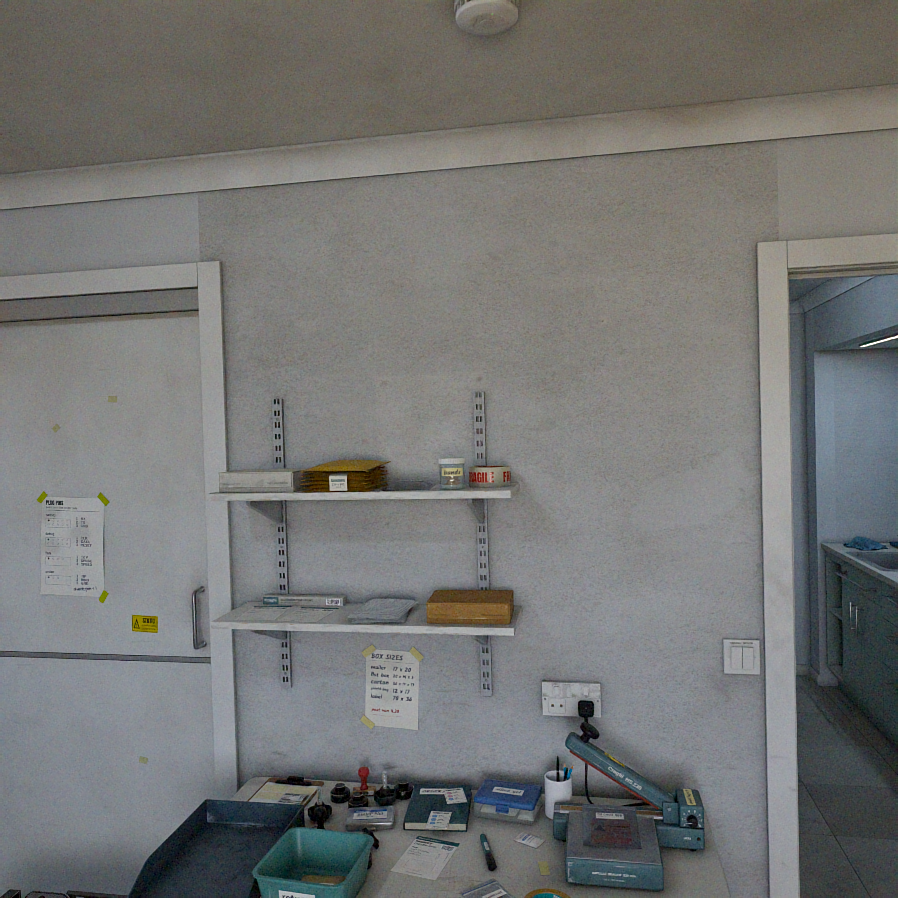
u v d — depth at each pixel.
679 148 1.880
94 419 2.264
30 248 2.220
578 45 1.504
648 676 1.928
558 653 1.968
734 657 1.874
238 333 2.108
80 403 2.272
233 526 2.126
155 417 2.228
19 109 1.726
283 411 2.089
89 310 2.193
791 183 1.836
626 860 1.537
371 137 1.947
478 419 1.991
